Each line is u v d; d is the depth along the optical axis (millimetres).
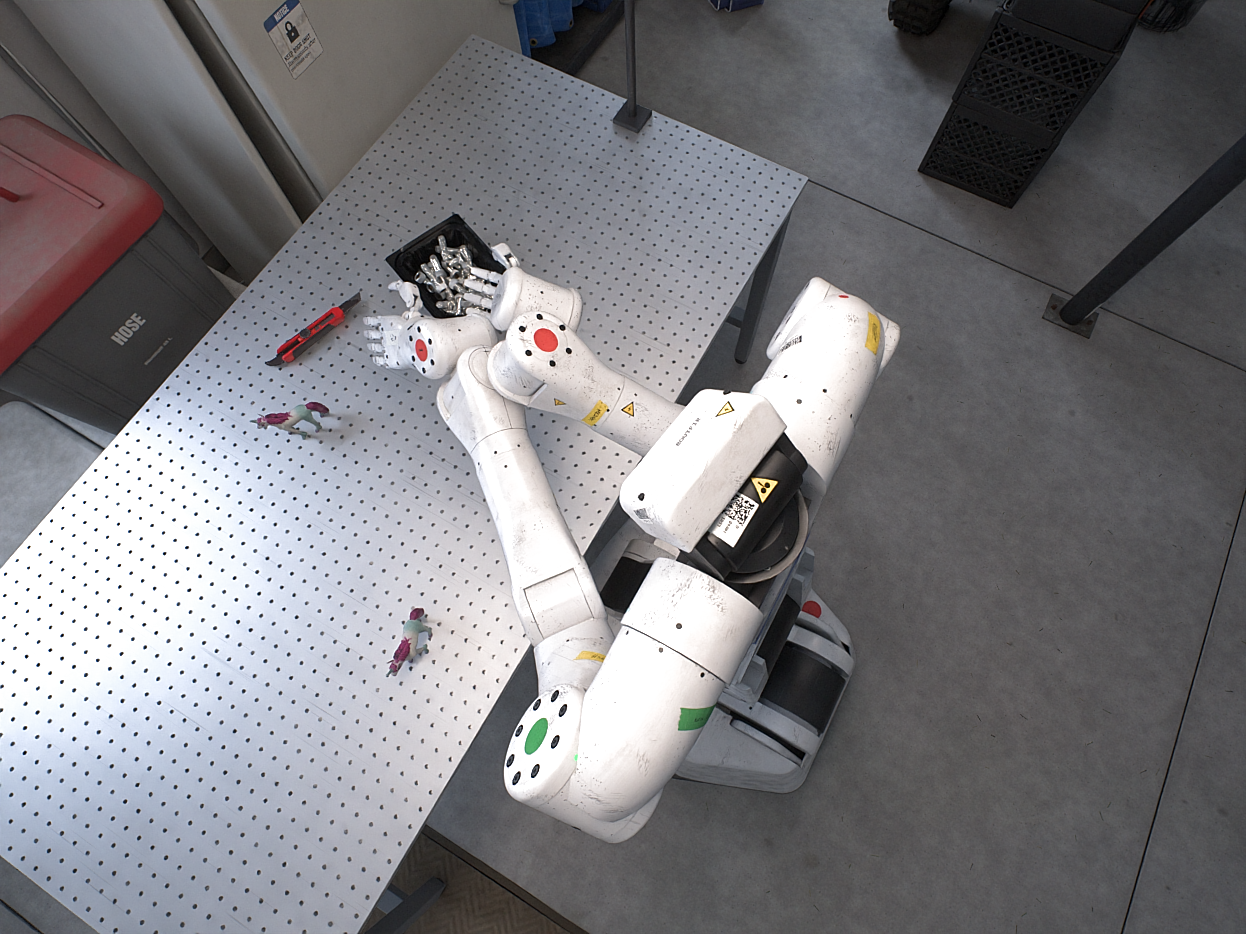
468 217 1292
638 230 1282
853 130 2297
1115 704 1683
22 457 1449
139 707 998
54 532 1087
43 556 1074
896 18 2349
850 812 1604
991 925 1526
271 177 1371
